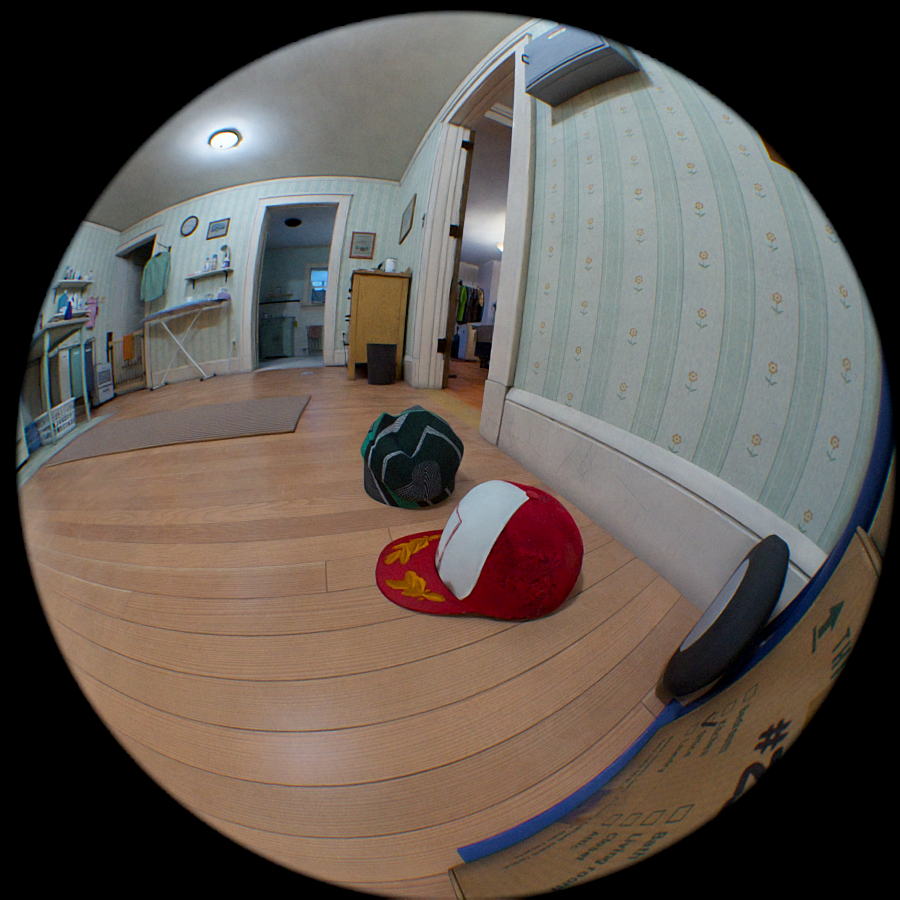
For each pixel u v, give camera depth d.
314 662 0.192
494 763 0.121
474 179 1.950
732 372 0.222
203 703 0.093
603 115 0.177
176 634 0.141
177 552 0.245
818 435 0.099
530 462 0.661
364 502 0.471
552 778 0.100
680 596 0.286
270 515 0.388
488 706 0.177
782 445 0.159
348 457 0.636
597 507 0.471
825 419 0.085
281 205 1.635
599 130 0.219
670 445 0.339
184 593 0.195
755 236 0.101
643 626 0.250
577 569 0.277
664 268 0.277
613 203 0.308
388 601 0.286
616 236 0.338
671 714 0.122
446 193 1.114
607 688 0.181
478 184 2.053
